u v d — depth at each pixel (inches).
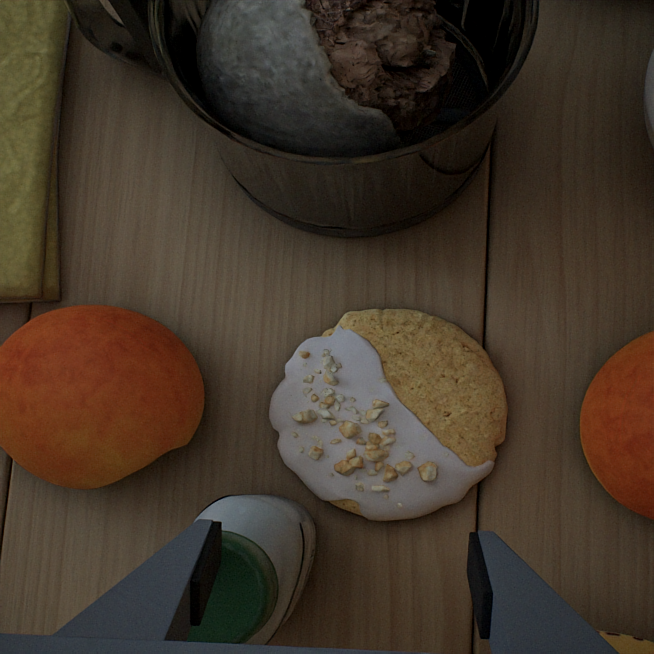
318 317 14.87
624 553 13.94
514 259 14.84
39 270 14.83
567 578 13.93
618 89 15.25
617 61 15.33
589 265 14.76
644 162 15.00
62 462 13.26
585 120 15.19
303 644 13.99
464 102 14.97
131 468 13.46
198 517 11.57
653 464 12.71
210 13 12.37
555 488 14.17
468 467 13.88
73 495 14.59
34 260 14.84
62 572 14.39
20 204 15.02
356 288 14.91
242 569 9.82
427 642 13.88
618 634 12.38
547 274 14.77
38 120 15.26
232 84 12.17
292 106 11.96
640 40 15.38
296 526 11.73
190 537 9.20
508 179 15.09
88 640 5.90
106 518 14.50
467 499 14.22
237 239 15.18
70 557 14.42
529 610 7.95
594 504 14.10
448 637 13.88
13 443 13.47
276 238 15.14
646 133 15.09
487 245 15.09
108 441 13.11
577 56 15.39
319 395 14.13
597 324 14.58
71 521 14.52
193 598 8.44
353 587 14.09
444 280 14.85
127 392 13.14
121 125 15.66
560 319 14.63
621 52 15.36
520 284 14.77
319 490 14.03
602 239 14.82
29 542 14.50
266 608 9.78
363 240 15.05
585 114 15.20
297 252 15.08
